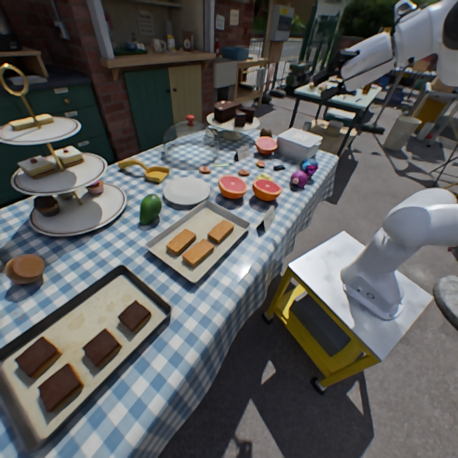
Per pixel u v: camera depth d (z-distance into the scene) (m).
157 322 0.454
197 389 0.471
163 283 0.526
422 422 0.951
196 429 0.875
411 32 0.443
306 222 0.963
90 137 1.888
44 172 0.564
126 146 2.169
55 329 0.428
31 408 0.344
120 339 0.425
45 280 0.506
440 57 0.420
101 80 1.731
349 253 0.904
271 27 3.825
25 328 0.430
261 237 0.666
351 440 0.890
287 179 0.930
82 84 1.671
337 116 3.239
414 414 0.969
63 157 0.587
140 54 1.945
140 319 0.434
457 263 1.661
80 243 0.592
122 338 0.427
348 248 0.924
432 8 0.425
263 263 0.603
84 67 1.674
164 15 2.464
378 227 1.894
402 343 1.190
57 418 0.338
